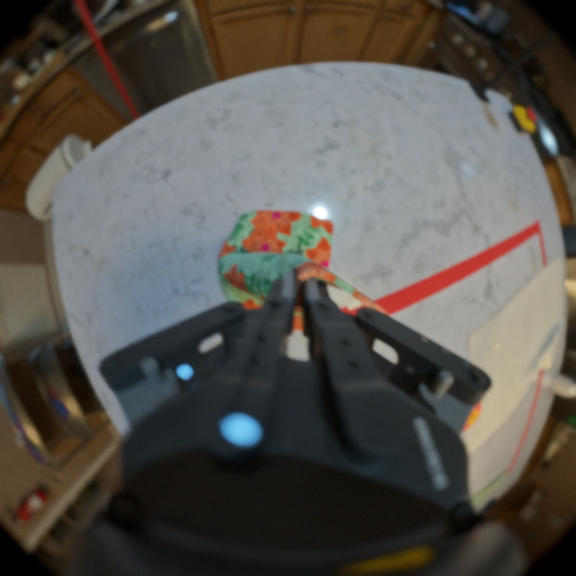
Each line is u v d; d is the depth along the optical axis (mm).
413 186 256
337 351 53
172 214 245
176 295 251
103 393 253
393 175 254
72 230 235
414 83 245
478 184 261
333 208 254
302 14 459
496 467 323
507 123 257
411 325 267
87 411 965
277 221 236
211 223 248
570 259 330
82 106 470
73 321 244
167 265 248
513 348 283
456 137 254
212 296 253
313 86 241
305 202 252
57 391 642
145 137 234
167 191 243
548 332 290
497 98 252
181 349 61
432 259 263
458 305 270
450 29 303
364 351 53
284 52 717
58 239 234
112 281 245
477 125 255
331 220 254
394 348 66
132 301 249
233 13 381
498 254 269
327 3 385
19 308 646
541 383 308
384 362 81
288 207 251
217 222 249
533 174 268
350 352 53
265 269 154
